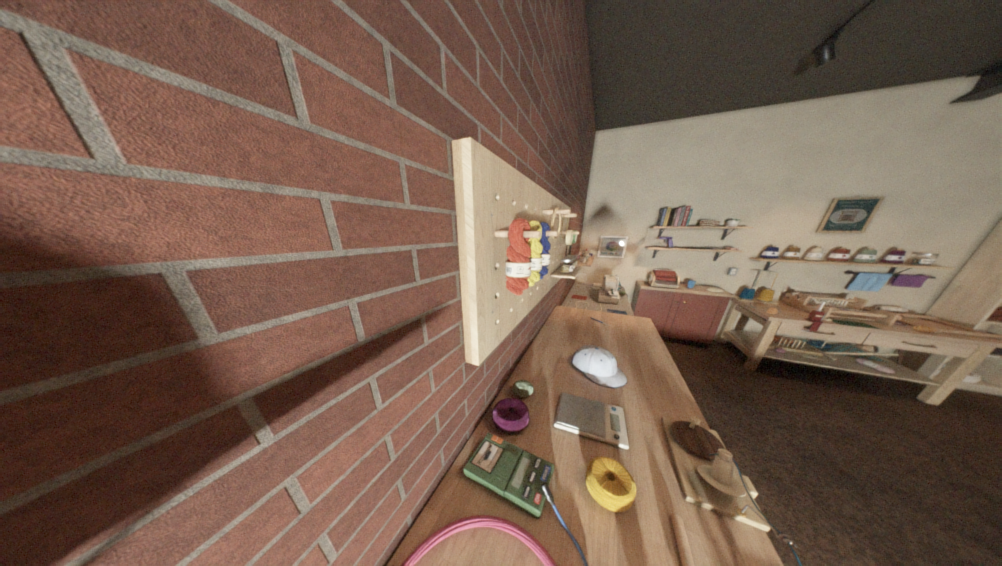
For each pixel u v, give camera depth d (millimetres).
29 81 104
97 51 116
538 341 1178
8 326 108
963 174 1635
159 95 133
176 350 153
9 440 112
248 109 165
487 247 470
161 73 133
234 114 160
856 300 1865
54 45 107
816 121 1812
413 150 304
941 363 1787
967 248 1734
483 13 392
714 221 2127
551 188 1034
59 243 115
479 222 424
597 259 2822
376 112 251
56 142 111
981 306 1649
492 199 456
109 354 132
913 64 1412
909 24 1145
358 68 227
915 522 971
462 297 474
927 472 1176
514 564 389
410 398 379
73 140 114
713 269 2396
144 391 145
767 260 2072
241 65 159
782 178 1987
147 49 128
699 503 472
